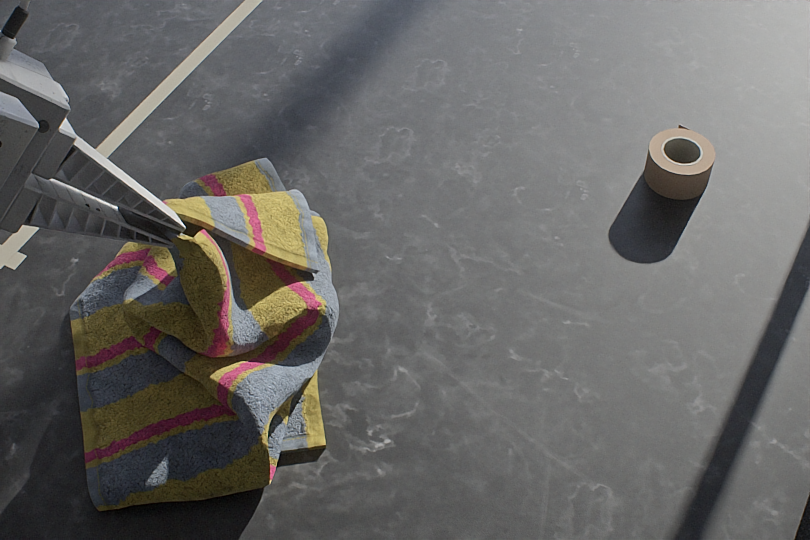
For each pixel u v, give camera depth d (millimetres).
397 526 597
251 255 671
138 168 780
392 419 642
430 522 598
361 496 609
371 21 882
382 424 639
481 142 789
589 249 722
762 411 639
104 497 601
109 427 634
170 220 594
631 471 616
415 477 617
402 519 600
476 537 592
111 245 733
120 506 601
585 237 729
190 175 774
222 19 889
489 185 762
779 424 633
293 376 632
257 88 832
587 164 773
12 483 617
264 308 651
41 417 646
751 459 618
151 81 841
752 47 854
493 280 707
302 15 890
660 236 728
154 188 767
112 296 690
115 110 820
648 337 675
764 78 830
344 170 774
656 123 799
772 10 885
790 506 598
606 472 616
